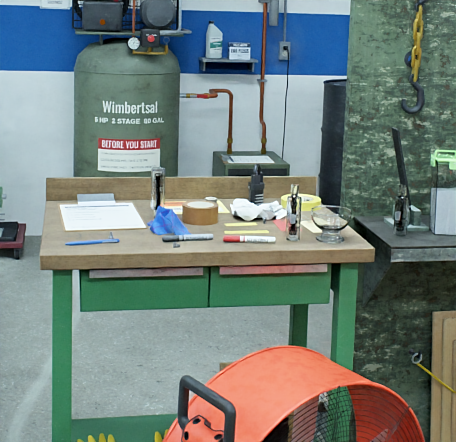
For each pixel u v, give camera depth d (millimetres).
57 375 2227
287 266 2274
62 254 2146
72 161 5521
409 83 2746
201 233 2372
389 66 2726
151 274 2213
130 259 2175
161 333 4012
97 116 4820
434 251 2471
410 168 2788
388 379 2882
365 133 2744
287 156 5765
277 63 5663
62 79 5436
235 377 1888
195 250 2213
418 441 2027
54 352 2217
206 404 1848
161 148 4912
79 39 5419
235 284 2284
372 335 2849
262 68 5593
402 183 2656
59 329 2210
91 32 4799
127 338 3942
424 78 2753
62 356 2222
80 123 4912
